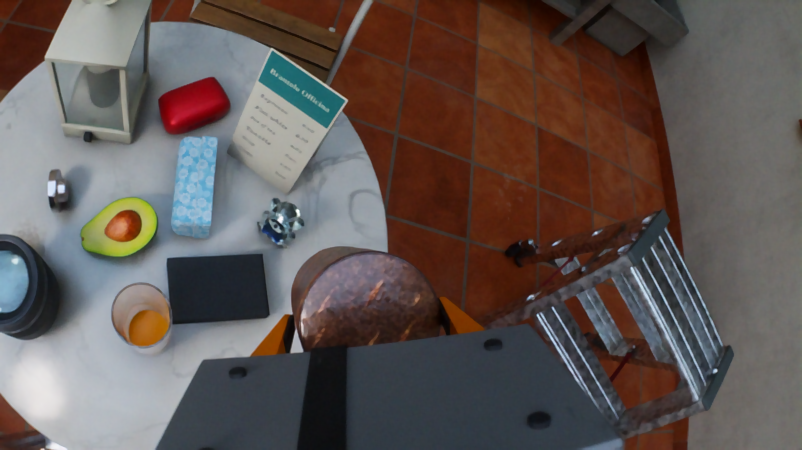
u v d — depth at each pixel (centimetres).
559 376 13.7
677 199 229.1
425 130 177.0
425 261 159.9
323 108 54.1
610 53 260.4
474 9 214.8
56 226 50.7
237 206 63.4
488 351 15.8
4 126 49.6
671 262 99.0
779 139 174.0
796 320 149.4
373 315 25.1
